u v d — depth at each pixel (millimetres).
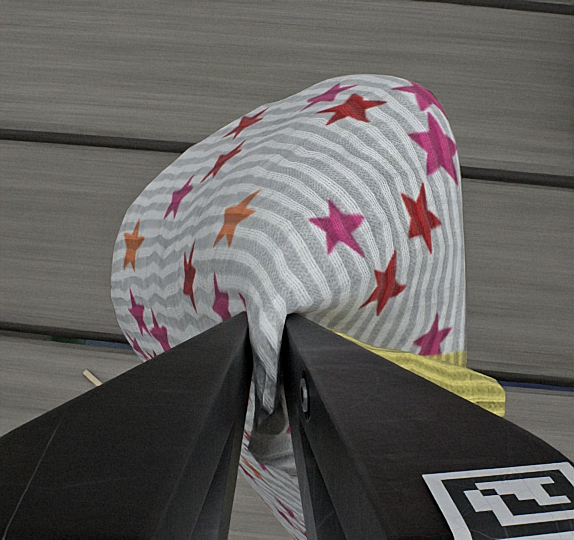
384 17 457
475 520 75
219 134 217
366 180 162
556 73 444
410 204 167
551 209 422
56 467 85
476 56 449
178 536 86
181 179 213
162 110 444
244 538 379
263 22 458
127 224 227
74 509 77
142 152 438
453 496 79
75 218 427
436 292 175
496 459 87
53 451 88
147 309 214
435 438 92
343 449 92
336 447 96
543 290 409
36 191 432
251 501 384
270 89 446
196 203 191
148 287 210
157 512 77
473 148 433
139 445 91
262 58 452
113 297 234
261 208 156
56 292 416
